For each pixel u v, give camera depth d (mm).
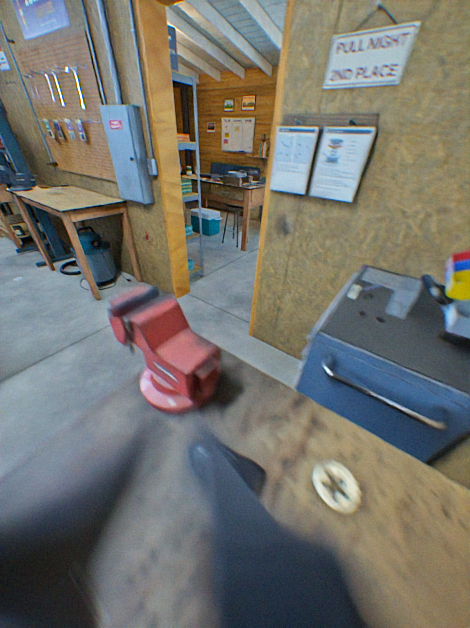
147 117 1650
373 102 968
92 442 467
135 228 2401
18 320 2164
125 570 333
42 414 1461
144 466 96
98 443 466
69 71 1872
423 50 837
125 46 1506
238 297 2641
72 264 3064
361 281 1010
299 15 977
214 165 5721
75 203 2088
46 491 64
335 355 728
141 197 1960
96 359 1831
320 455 466
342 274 1374
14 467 428
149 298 554
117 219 2520
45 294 2524
